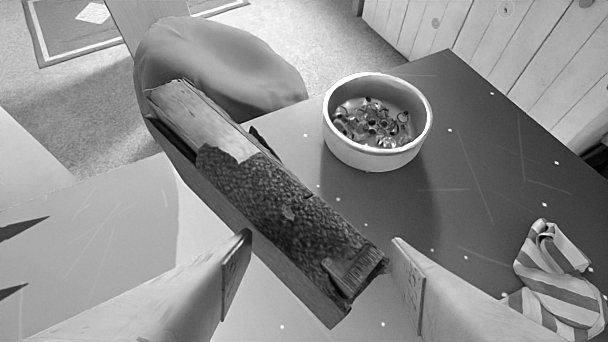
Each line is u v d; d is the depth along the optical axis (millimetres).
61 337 67
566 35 1055
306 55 1808
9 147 824
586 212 507
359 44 1867
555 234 471
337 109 587
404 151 485
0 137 798
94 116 1543
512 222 496
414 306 121
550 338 77
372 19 1838
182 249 466
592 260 466
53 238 473
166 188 520
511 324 82
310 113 613
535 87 1207
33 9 1996
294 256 147
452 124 602
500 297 436
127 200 508
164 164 545
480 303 93
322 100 632
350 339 406
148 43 1017
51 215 493
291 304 428
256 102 1084
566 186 532
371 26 1871
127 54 1791
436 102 632
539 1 1082
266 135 582
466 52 1398
